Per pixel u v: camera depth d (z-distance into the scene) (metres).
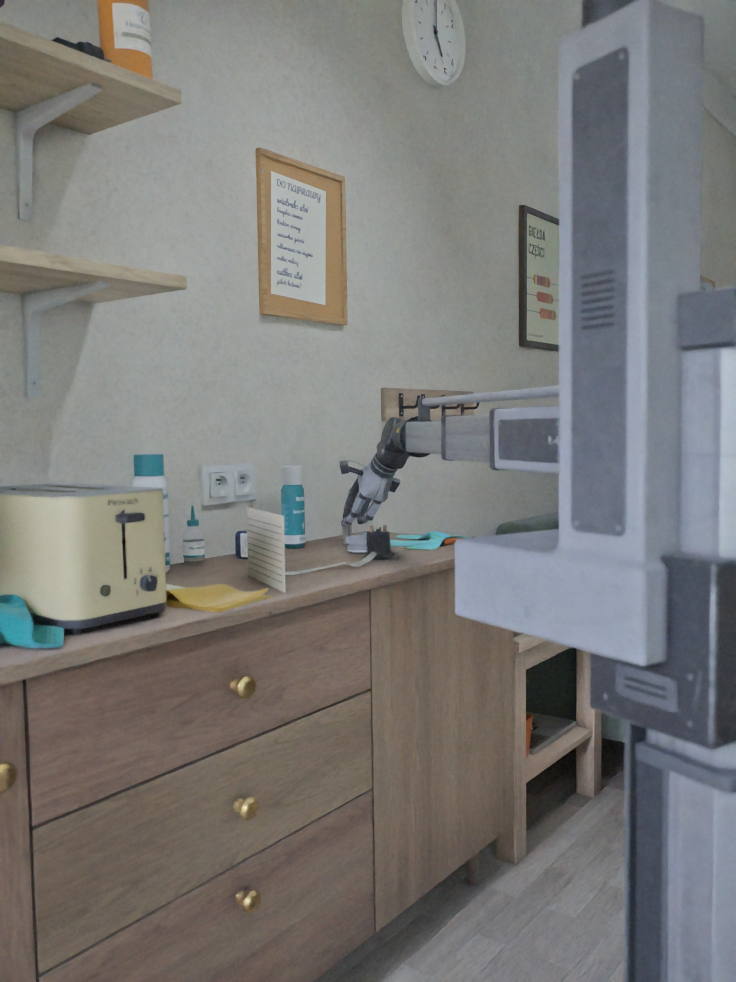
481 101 2.707
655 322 0.799
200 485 1.838
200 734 1.269
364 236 2.259
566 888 2.034
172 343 1.767
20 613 1.132
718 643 0.776
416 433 1.703
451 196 2.586
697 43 0.809
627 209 0.800
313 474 2.127
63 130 1.555
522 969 1.734
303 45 2.050
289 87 2.017
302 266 2.059
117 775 1.155
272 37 1.967
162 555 1.257
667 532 0.823
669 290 0.807
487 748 1.957
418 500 2.497
